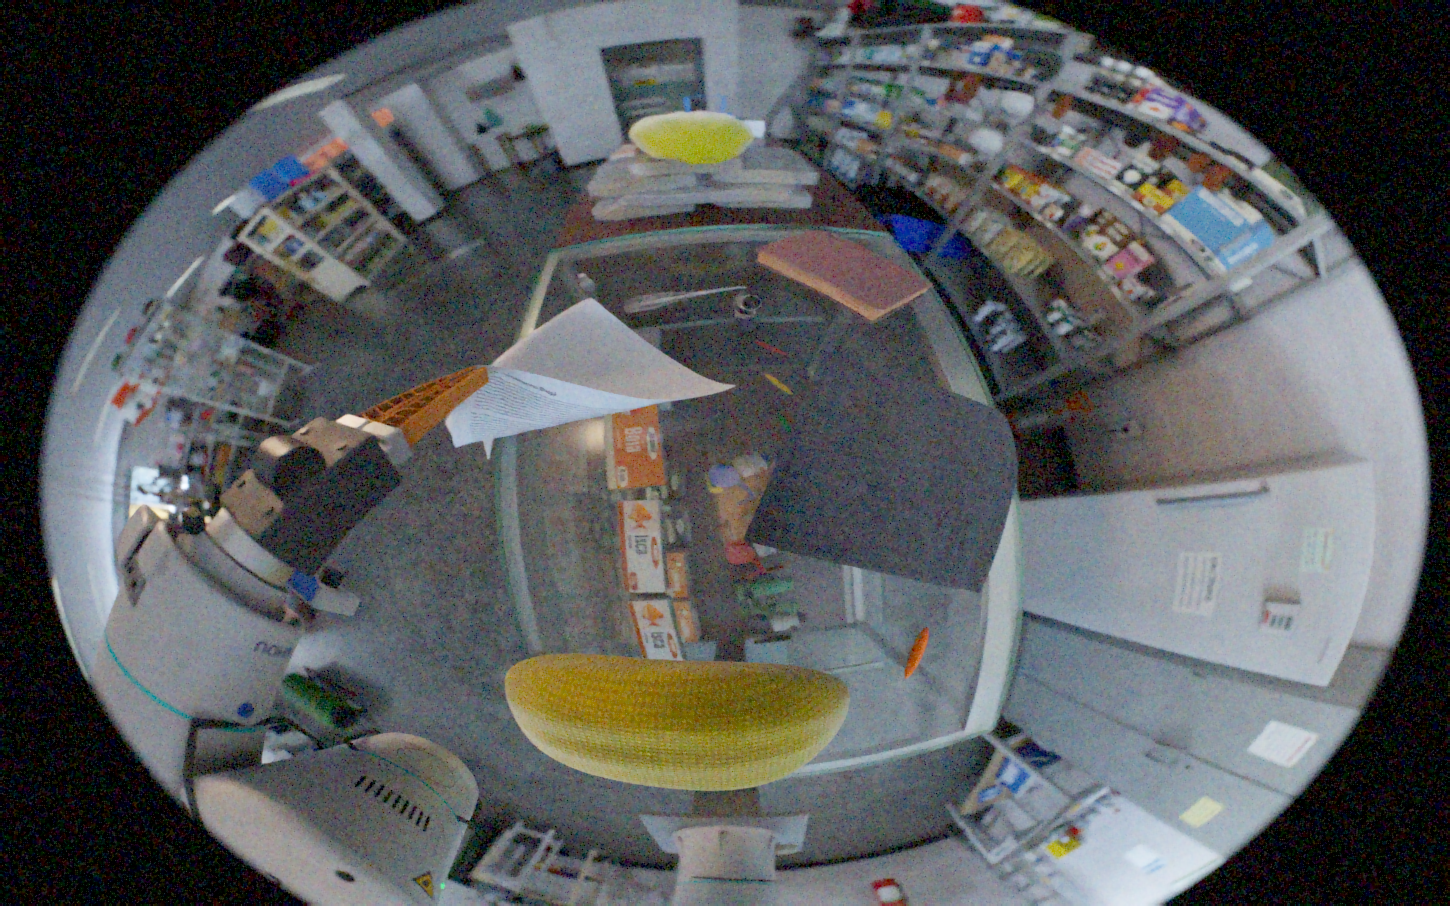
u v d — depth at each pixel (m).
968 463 0.301
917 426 0.306
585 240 0.353
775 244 0.311
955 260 1.307
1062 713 0.652
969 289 1.267
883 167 1.013
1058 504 0.804
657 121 0.154
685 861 0.128
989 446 0.303
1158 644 0.329
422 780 0.051
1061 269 0.766
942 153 0.563
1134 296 0.391
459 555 1.172
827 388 0.311
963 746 1.012
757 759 0.153
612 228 0.357
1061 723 0.623
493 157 1.496
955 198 0.790
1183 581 0.319
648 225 0.357
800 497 0.296
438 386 0.161
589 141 1.324
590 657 0.237
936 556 0.288
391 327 1.377
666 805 0.963
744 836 0.182
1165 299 0.320
